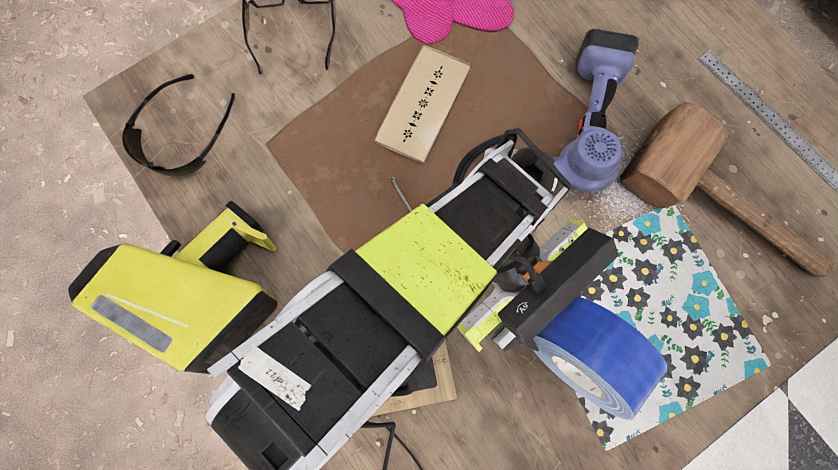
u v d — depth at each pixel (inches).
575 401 24.88
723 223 26.78
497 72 28.87
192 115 28.58
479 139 27.97
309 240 26.87
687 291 25.96
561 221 26.92
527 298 15.43
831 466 24.02
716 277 26.11
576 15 29.69
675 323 25.60
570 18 29.65
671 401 24.77
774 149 27.67
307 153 27.91
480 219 12.67
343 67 29.13
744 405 24.73
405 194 27.32
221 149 28.10
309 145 28.01
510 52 29.08
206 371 23.37
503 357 25.39
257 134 28.27
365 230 26.89
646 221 26.81
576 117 28.20
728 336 25.45
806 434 24.36
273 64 29.23
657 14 29.63
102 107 28.76
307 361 7.84
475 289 10.65
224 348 23.26
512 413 24.79
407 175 27.57
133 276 22.97
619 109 28.32
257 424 8.65
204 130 28.36
